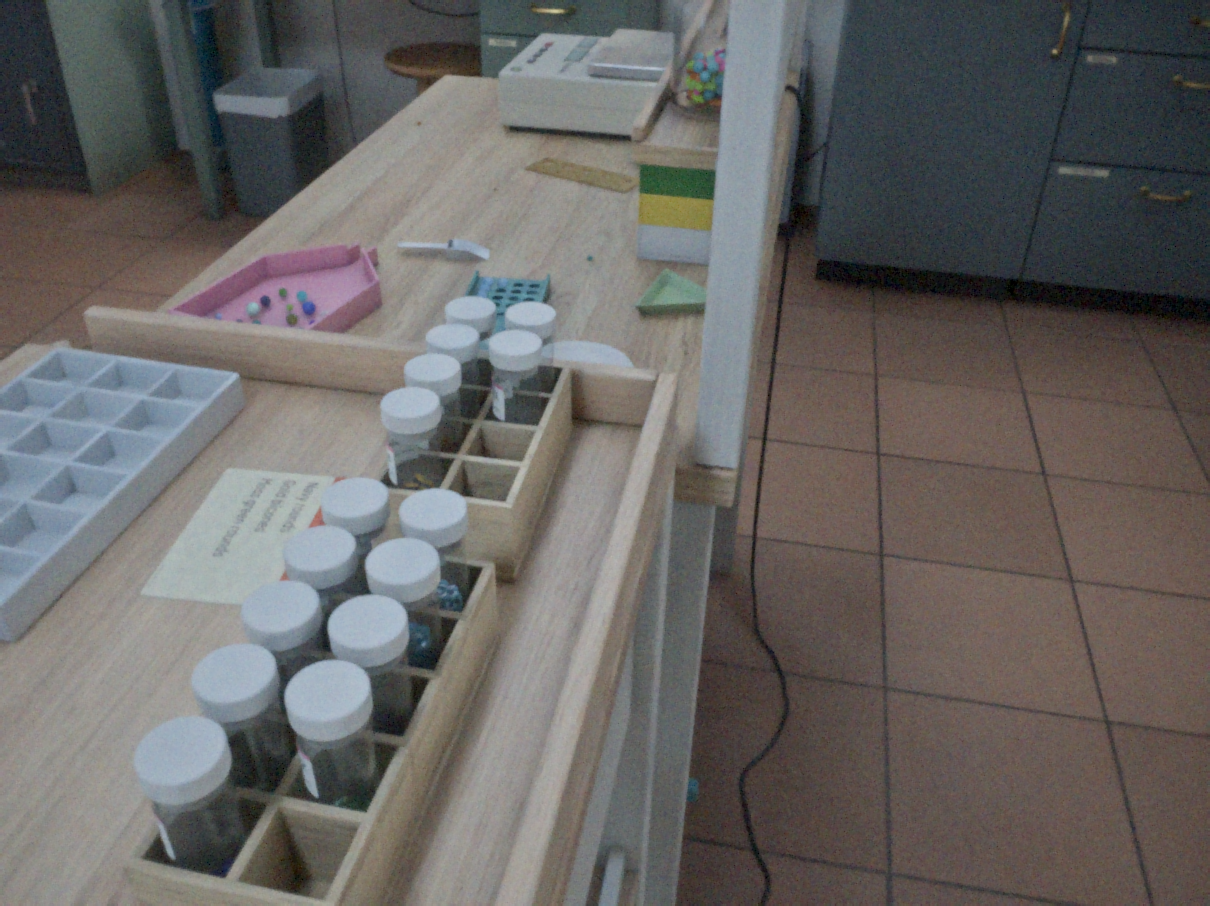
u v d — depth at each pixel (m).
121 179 3.345
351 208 1.077
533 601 0.499
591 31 2.599
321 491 0.567
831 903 1.321
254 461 0.590
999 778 1.487
